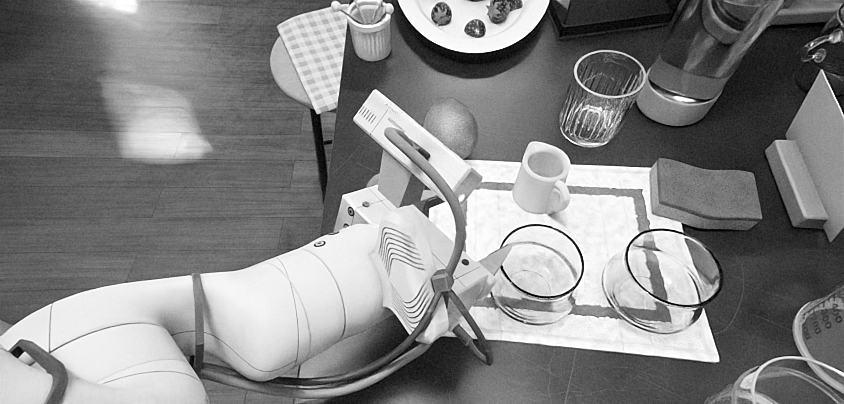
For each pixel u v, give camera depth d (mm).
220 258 1597
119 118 1922
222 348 298
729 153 632
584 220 576
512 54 740
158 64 2082
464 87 705
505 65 728
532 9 759
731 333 510
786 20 739
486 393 477
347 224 400
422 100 692
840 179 529
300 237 1636
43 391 193
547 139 650
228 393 1375
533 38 758
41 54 2101
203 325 278
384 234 315
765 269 547
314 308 298
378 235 319
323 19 1196
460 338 352
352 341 505
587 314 515
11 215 1693
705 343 500
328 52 1137
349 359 495
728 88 692
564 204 531
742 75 704
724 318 518
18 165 1802
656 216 579
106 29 2190
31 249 1625
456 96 695
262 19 2245
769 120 659
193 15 2251
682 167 582
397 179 308
